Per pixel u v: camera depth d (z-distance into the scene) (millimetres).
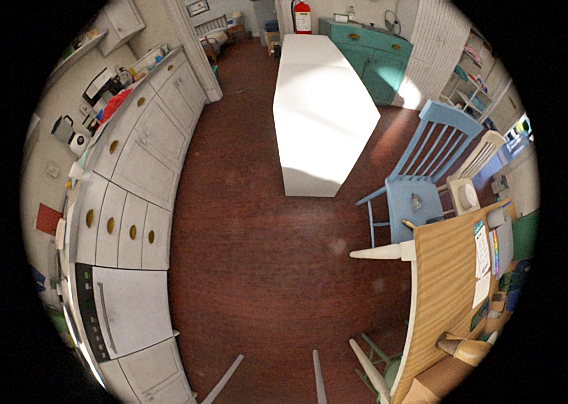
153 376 310
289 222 1094
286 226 1087
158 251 902
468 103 787
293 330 819
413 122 1304
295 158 703
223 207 1191
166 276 921
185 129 1297
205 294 963
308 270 966
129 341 348
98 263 387
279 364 709
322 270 954
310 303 882
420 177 600
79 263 268
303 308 874
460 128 291
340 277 920
